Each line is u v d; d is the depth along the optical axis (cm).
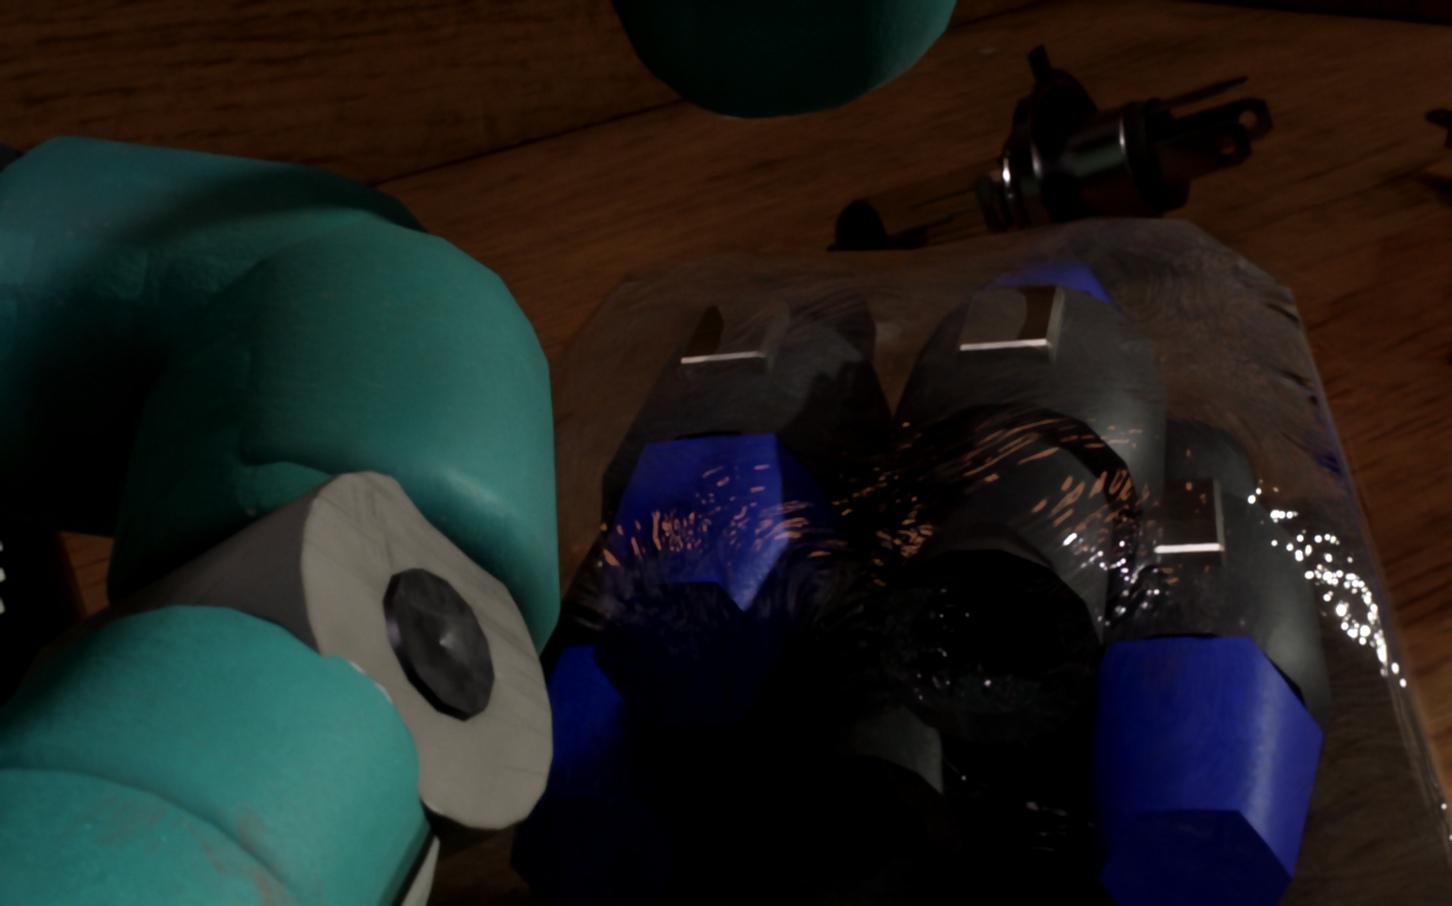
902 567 15.6
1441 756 19.8
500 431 10.3
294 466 9.5
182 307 10.6
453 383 10.2
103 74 49.5
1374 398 28.7
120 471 10.8
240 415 9.8
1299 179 40.0
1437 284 32.9
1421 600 22.9
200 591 8.8
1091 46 56.0
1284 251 35.8
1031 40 58.3
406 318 10.4
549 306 40.1
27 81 48.6
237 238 10.7
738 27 11.6
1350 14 54.3
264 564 8.6
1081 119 34.5
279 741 7.7
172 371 10.4
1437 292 32.5
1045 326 18.0
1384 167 39.9
